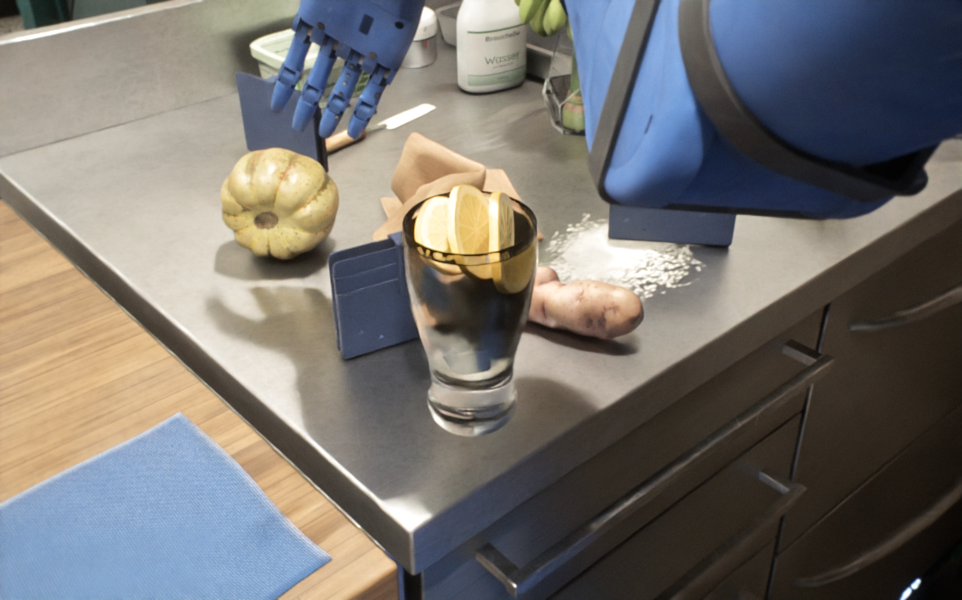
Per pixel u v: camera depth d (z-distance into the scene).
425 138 0.891
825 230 0.894
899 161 0.314
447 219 0.580
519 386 0.715
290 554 0.586
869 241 0.876
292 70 0.741
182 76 1.128
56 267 0.858
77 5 3.877
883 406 1.128
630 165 0.328
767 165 0.300
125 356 0.751
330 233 0.902
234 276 0.843
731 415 0.882
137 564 0.583
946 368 1.216
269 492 0.630
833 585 1.274
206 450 0.661
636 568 0.880
